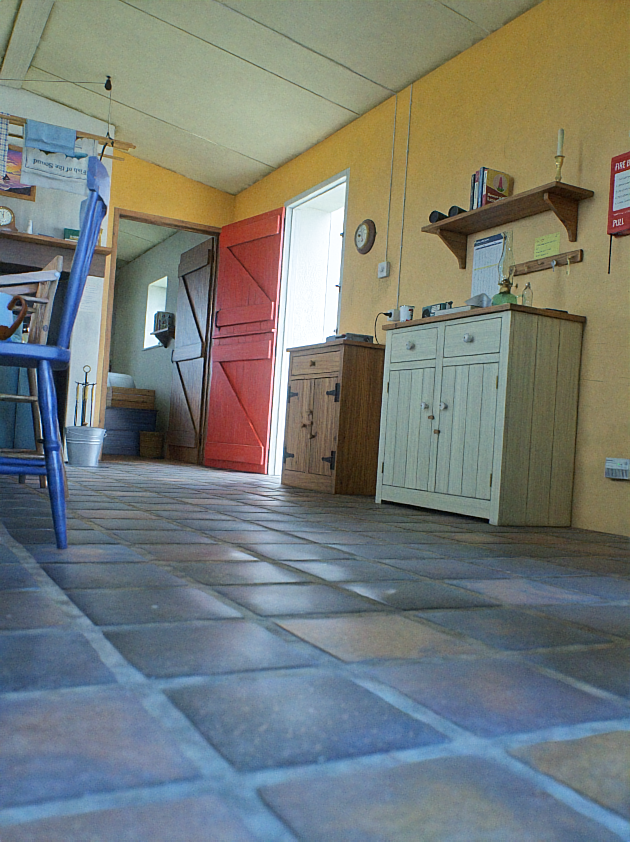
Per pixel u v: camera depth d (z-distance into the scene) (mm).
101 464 5706
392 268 4514
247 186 6513
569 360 3187
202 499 3318
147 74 4997
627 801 657
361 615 1306
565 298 3318
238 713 802
